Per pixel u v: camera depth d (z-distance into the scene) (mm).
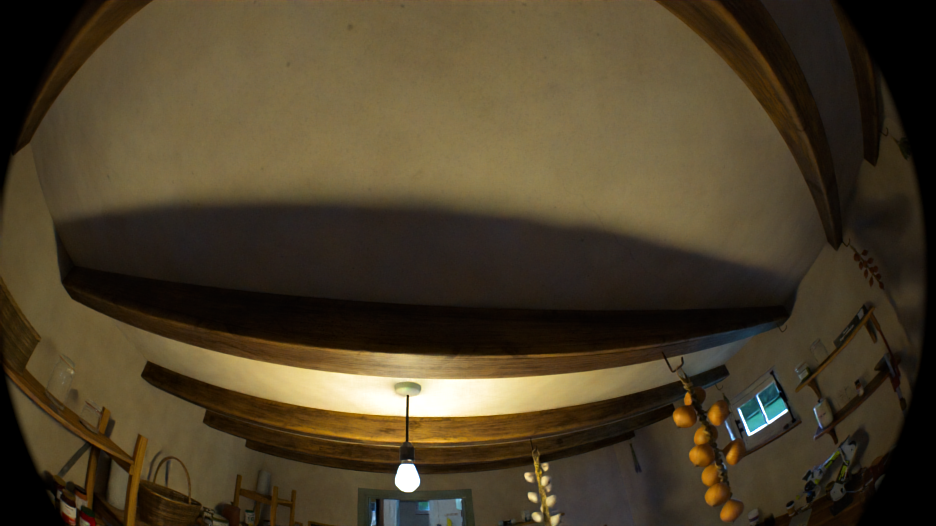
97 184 157
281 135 251
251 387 746
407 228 368
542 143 296
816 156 150
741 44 104
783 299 801
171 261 340
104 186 172
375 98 244
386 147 286
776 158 266
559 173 325
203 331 336
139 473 253
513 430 928
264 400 805
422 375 450
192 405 972
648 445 1867
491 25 196
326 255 385
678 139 281
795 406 583
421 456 1318
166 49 103
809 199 325
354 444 1289
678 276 498
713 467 290
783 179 298
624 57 211
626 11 166
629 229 397
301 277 410
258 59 177
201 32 117
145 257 315
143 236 282
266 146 255
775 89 121
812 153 151
